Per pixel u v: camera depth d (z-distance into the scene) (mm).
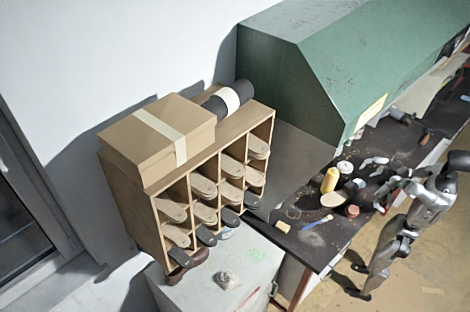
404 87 1351
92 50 871
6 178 1017
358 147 2164
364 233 2832
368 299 2432
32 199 1125
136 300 1872
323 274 2135
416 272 2583
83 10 798
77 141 1002
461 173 3194
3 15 693
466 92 2475
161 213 1102
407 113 2356
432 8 1396
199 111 1011
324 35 1115
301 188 1971
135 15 898
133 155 904
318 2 1252
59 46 807
